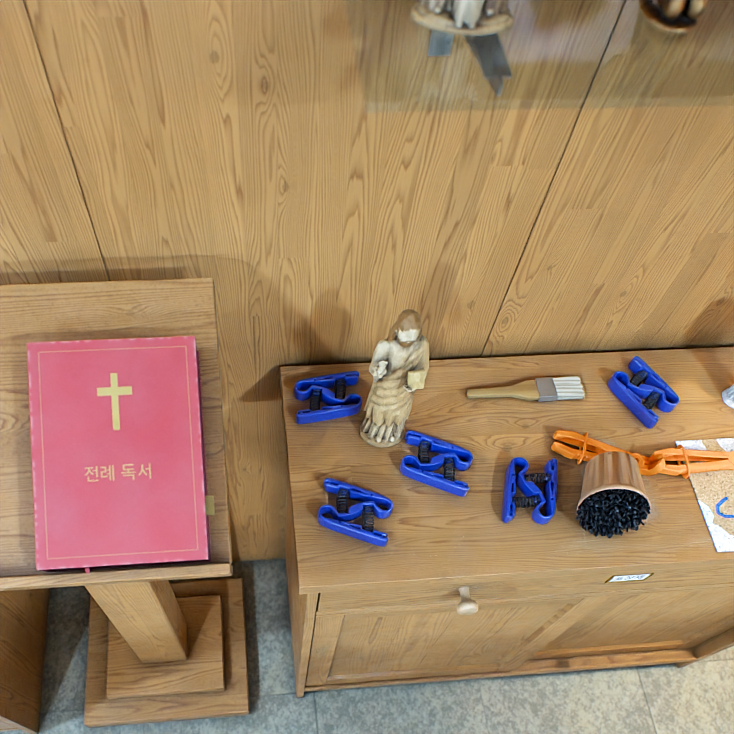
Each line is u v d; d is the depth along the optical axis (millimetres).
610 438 1069
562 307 1057
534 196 865
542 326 1093
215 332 837
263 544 1785
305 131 760
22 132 734
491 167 822
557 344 1138
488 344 1123
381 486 1016
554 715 1722
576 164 828
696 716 1734
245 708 1656
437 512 1001
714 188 878
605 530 981
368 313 1032
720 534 999
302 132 761
